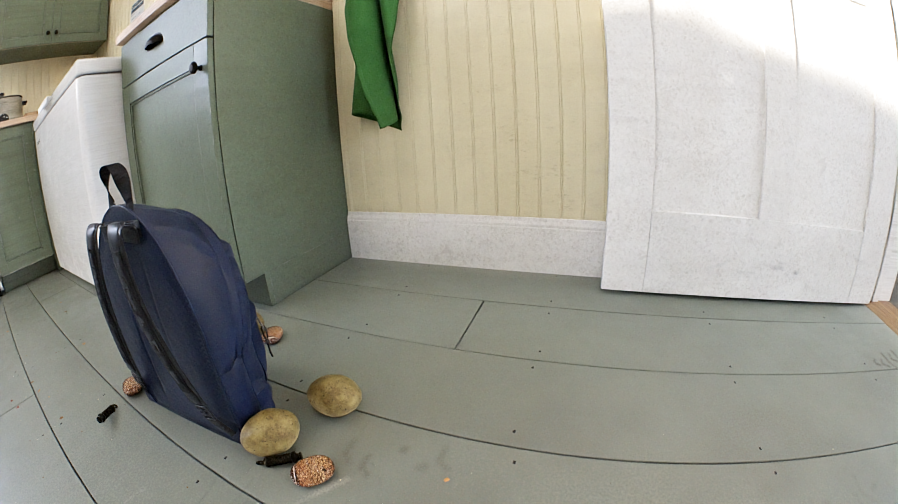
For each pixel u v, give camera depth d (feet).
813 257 2.200
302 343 2.597
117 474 1.224
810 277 2.253
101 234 1.427
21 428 1.232
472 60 3.228
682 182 2.573
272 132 3.020
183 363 1.497
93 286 3.783
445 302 3.147
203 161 2.556
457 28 3.166
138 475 1.264
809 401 1.366
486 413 1.857
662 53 2.308
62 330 2.576
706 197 2.526
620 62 2.436
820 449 1.042
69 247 3.667
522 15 2.920
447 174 3.693
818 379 1.492
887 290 1.929
